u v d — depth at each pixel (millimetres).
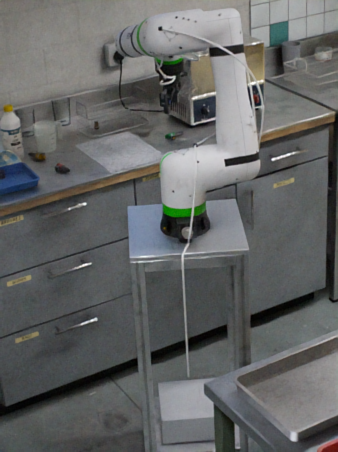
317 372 2415
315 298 4393
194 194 2871
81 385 3905
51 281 3553
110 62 3987
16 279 3475
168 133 3748
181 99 3836
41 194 3376
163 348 4052
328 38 4542
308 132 3913
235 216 3136
